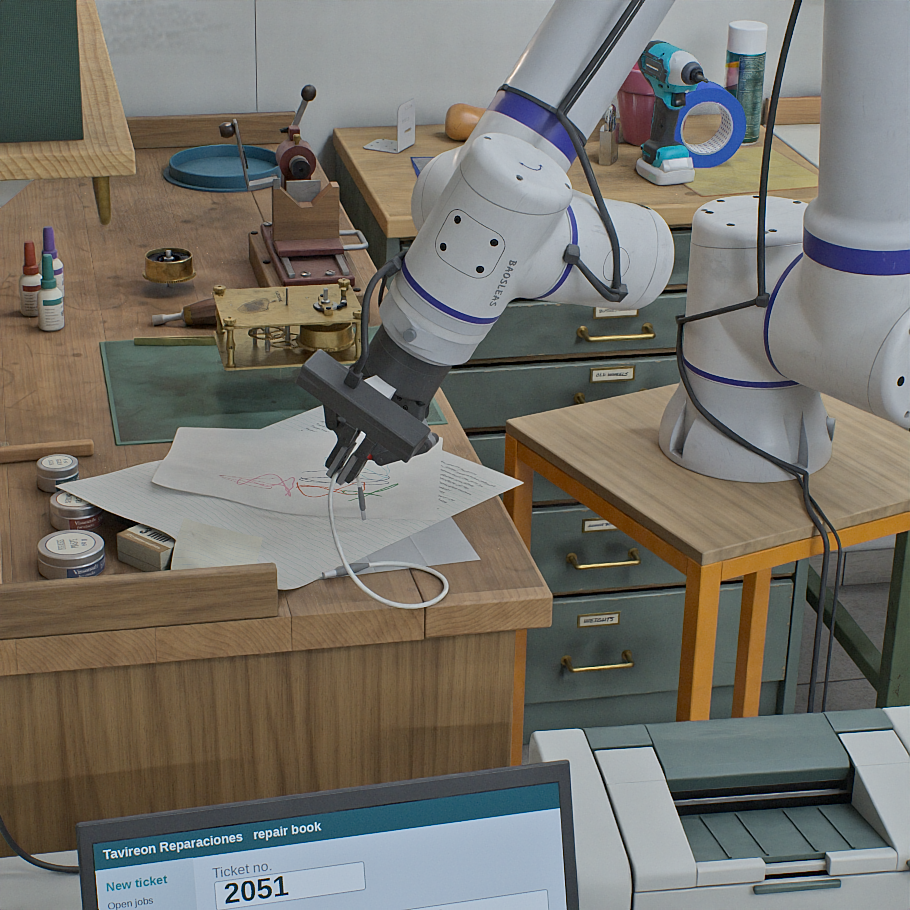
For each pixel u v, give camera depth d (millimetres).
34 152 1727
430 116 3399
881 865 1630
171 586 1876
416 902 1520
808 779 1723
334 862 1503
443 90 3386
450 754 2036
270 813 1489
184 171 3111
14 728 1923
